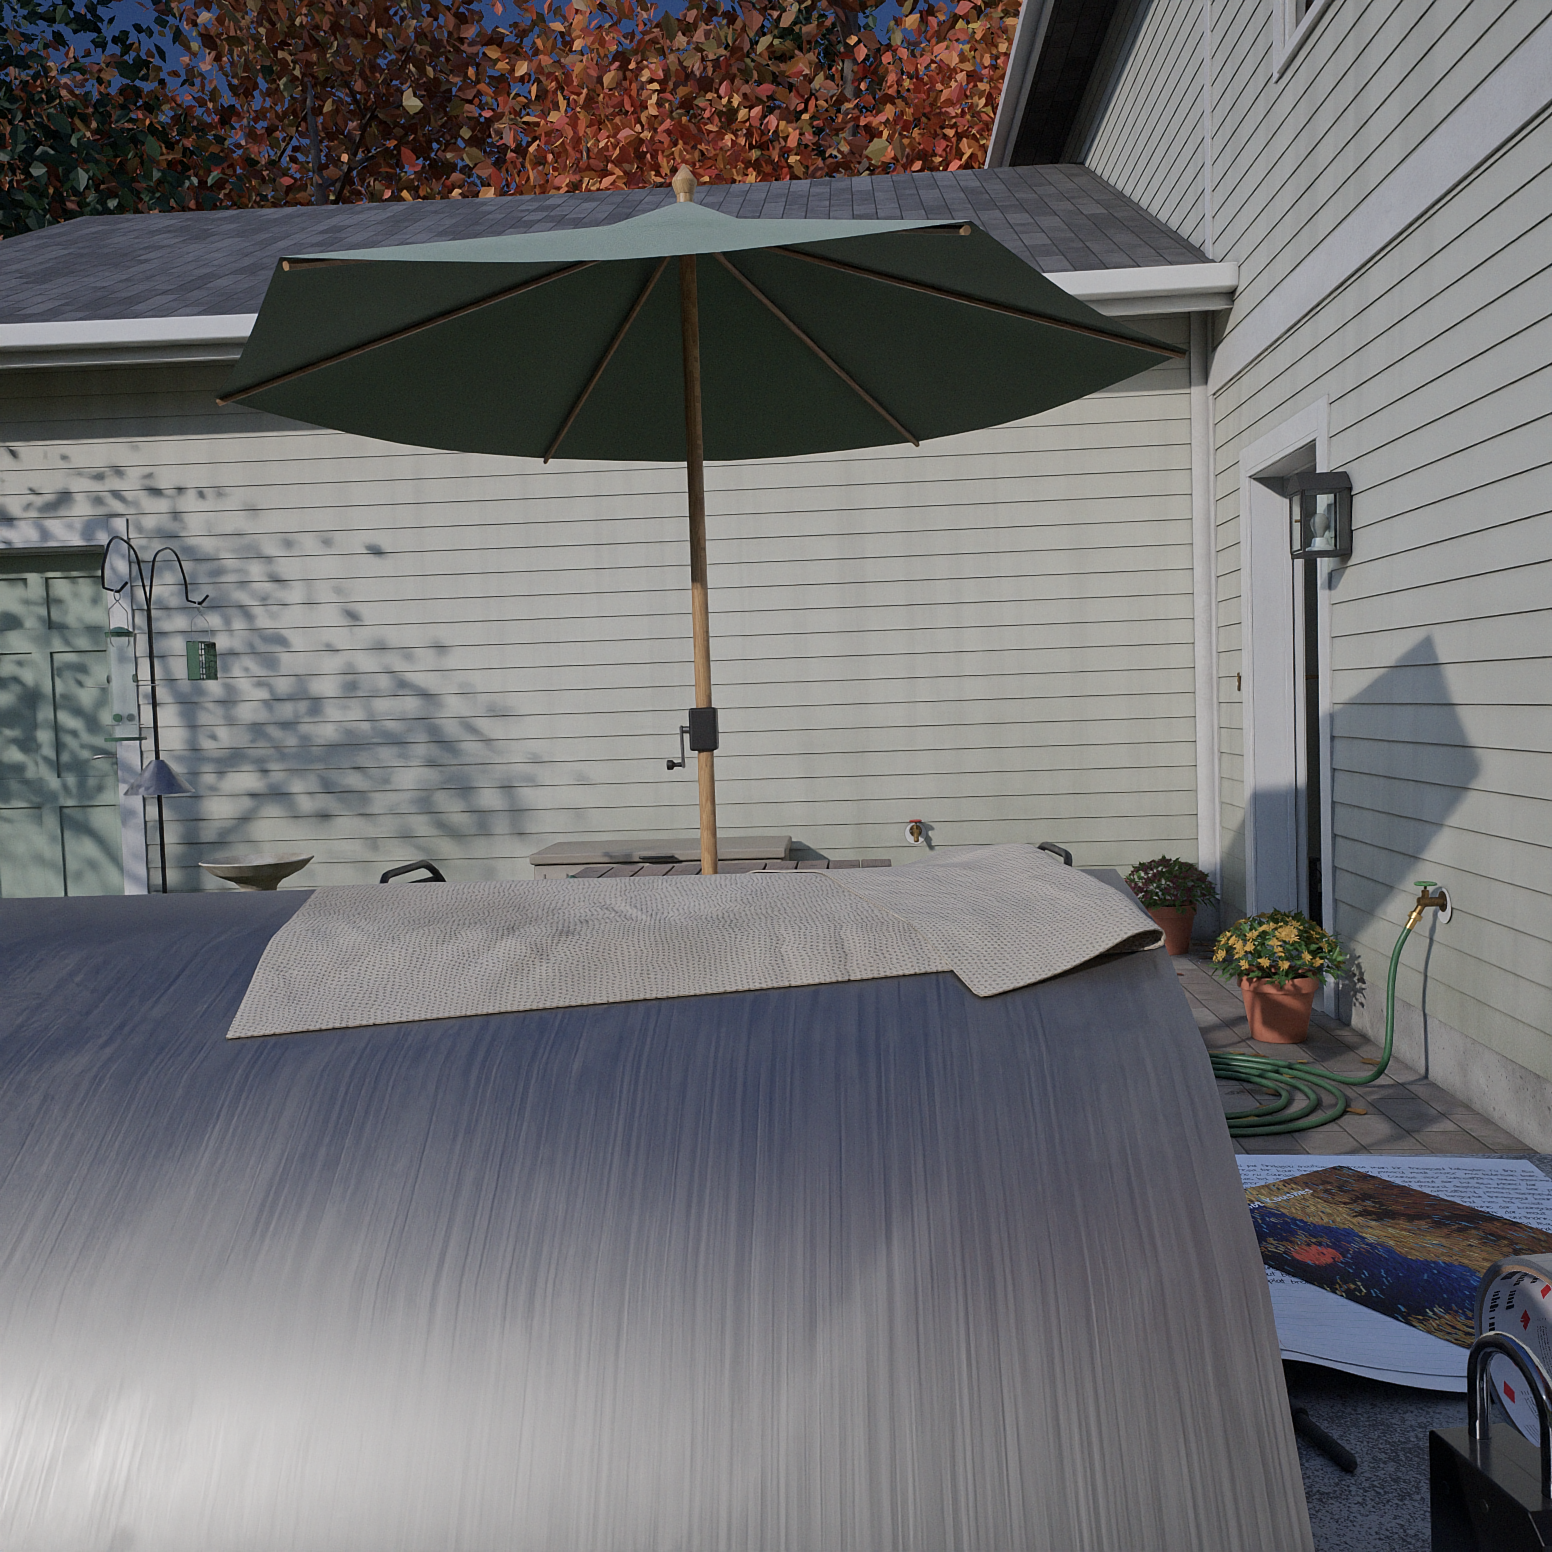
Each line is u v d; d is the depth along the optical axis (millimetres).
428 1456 359
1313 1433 532
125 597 6932
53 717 7166
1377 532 4524
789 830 6800
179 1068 443
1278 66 5353
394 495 6834
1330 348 4919
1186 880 6690
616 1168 403
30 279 7904
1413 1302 650
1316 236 5034
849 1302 370
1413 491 4224
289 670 6910
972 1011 447
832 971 470
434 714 6876
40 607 7141
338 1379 370
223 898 579
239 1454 363
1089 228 7436
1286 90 5354
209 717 6948
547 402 3875
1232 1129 3764
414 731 6888
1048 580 6662
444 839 6909
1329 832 5029
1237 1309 363
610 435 4099
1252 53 5782
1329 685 4989
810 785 6782
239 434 6865
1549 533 3416
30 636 7152
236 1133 422
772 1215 389
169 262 8226
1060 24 8818
